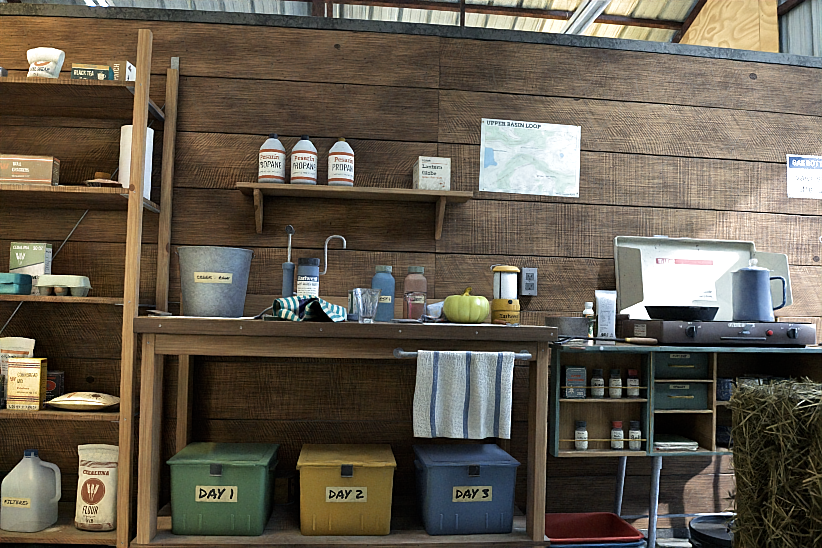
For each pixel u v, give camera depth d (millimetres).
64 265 2550
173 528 2074
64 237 2556
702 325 2299
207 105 2636
